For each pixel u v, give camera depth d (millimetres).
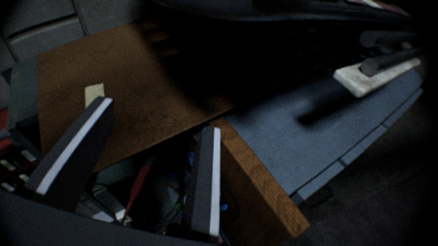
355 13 203
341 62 563
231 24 566
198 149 101
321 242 1427
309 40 532
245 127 399
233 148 357
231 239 598
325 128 410
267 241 363
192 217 69
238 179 369
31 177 59
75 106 382
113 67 449
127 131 351
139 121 364
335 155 372
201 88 415
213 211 71
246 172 332
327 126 413
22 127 376
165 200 1746
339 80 238
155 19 578
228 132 377
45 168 63
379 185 879
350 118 432
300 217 292
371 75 248
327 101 458
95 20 531
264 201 313
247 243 475
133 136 345
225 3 127
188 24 561
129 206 357
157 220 1644
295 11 154
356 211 1049
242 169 338
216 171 85
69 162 70
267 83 427
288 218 291
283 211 297
